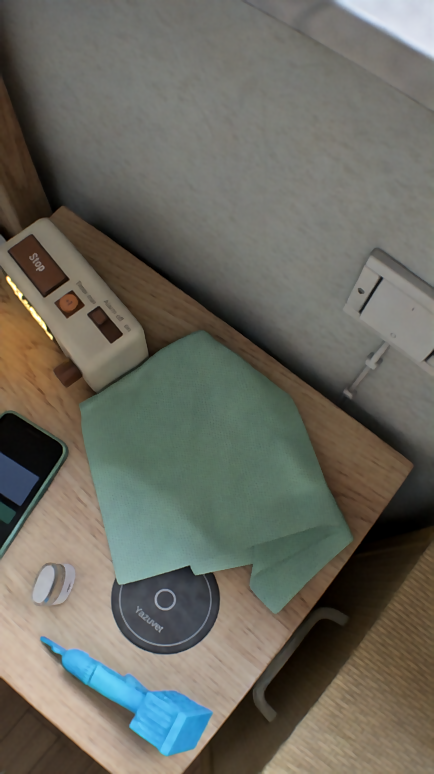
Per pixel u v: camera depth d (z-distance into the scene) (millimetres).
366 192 356
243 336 611
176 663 522
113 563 545
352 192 365
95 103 480
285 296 534
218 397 573
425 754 484
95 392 593
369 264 396
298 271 485
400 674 504
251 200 448
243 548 545
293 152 371
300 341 587
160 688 516
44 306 529
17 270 539
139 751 500
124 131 487
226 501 561
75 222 646
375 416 607
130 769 495
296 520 540
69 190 672
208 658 524
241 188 443
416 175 317
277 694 646
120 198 599
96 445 574
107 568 546
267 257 500
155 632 528
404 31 200
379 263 389
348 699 498
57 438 569
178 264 636
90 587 540
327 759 483
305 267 473
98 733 504
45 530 555
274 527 544
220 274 588
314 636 694
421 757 483
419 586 526
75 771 980
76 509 561
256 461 564
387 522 871
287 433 558
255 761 529
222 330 612
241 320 644
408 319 414
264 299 567
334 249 427
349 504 564
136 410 581
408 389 516
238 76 347
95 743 501
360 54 216
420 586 526
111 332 520
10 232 709
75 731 504
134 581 541
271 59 318
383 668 505
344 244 414
